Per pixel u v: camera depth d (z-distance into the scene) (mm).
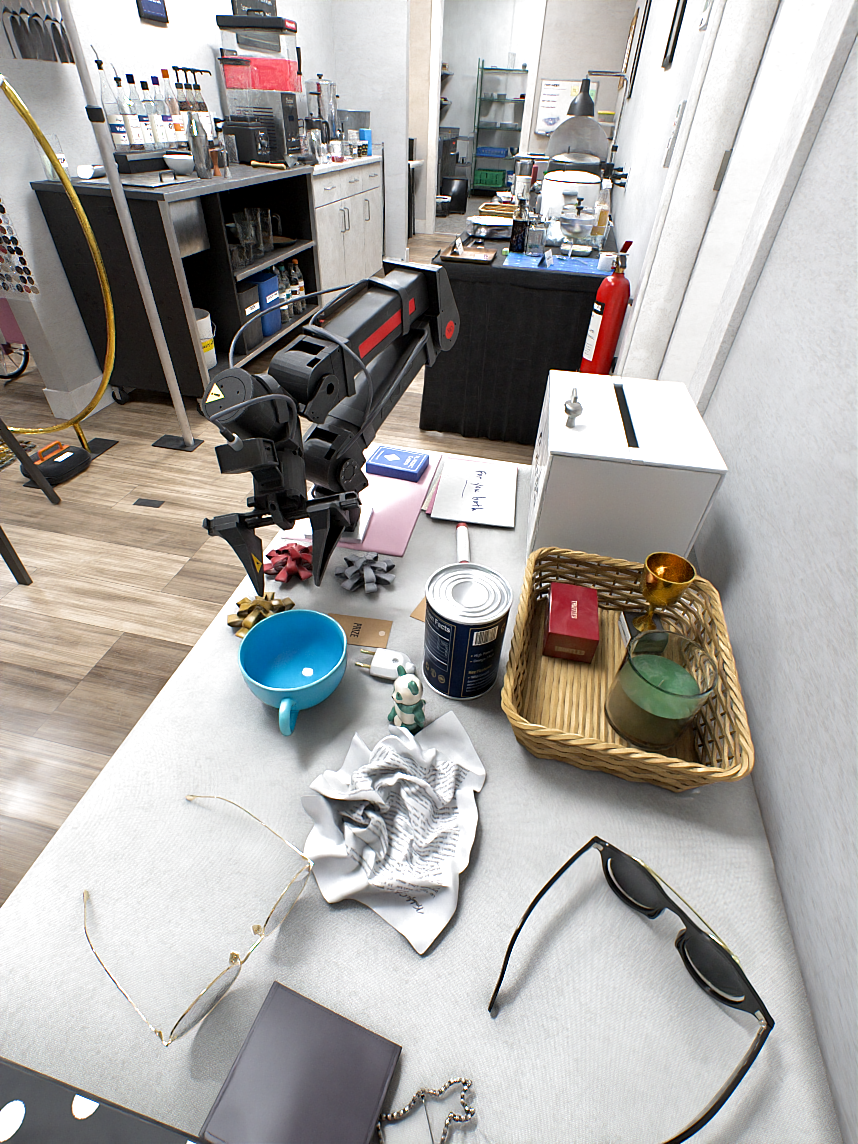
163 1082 334
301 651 578
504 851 447
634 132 3040
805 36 1282
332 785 465
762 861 450
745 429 729
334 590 678
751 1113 335
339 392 621
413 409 2817
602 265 2109
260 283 2903
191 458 2343
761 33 1322
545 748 487
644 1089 341
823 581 490
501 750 518
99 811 458
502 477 887
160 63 2666
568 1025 363
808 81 679
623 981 383
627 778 494
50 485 1992
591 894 425
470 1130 324
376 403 698
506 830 460
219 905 409
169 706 540
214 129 3134
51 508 2023
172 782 480
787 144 712
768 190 751
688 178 1528
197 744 509
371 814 433
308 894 417
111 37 2374
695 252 1635
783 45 1300
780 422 630
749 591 632
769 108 1373
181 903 409
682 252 1642
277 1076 323
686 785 474
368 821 440
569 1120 329
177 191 2095
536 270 2094
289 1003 356
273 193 3260
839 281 554
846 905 391
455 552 746
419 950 388
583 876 435
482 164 9628
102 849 435
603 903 421
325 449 665
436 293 694
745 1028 366
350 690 563
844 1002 377
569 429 655
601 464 615
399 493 851
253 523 578
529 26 8383
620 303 1866
